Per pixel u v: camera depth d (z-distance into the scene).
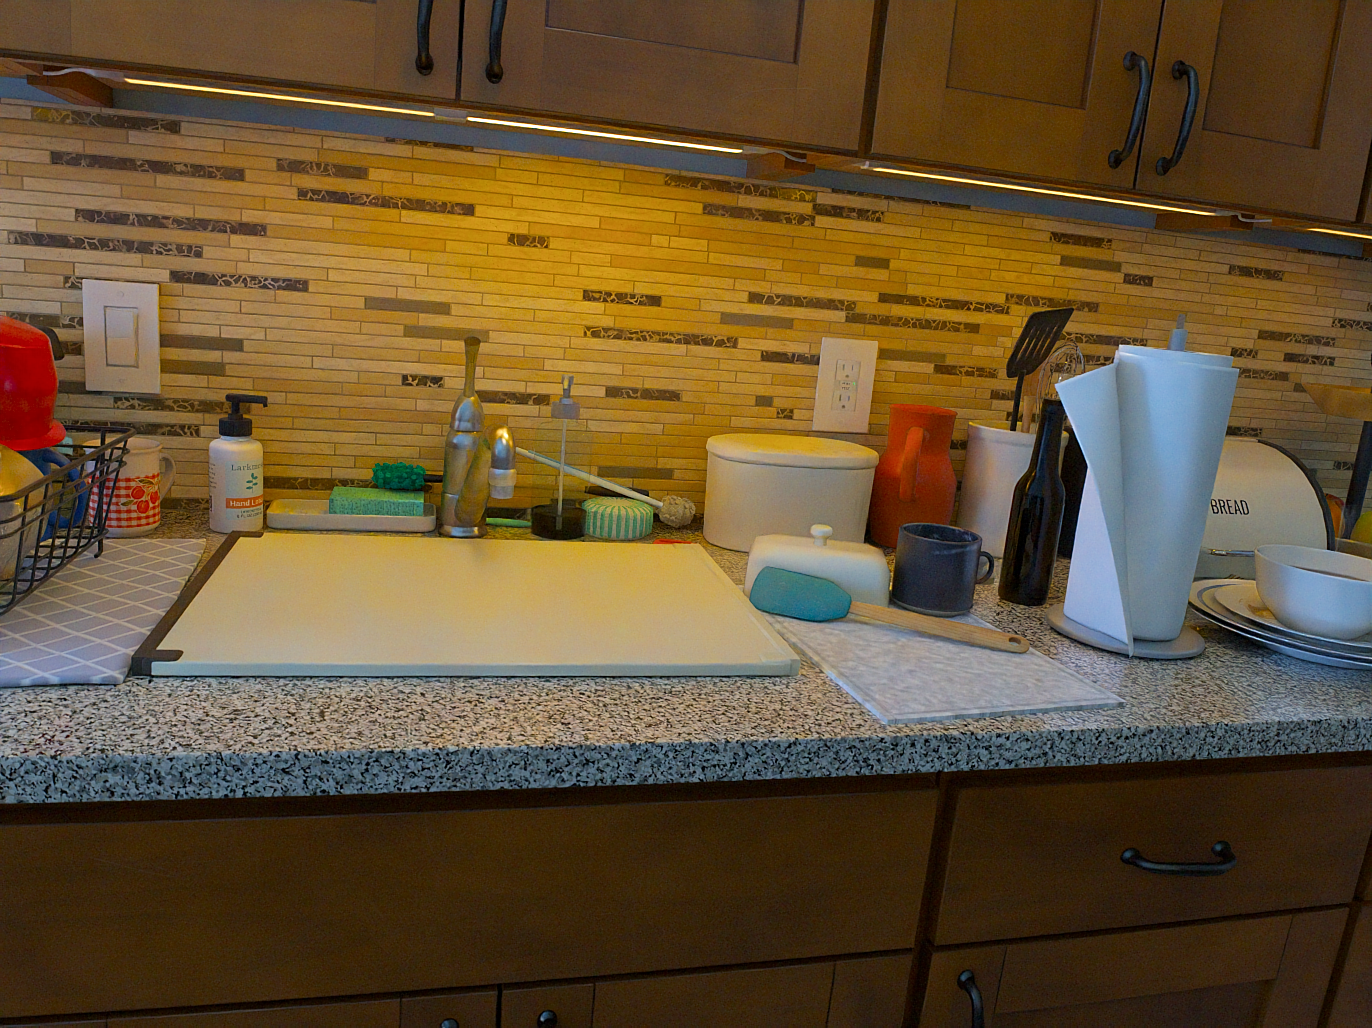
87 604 0.858
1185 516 0.965
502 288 1.225
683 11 0.906
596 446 1.299
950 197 1.343
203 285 1.146
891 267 1.338
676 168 1.249
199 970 0.689
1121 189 1.054
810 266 1.311
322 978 0.712
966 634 0.954
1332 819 0.918
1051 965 0.875
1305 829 0.912
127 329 1.128
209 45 0.816
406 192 1.174
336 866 0.695
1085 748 0.801
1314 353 1.533
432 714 0.721
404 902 0.714
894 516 1.302
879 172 1.266
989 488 1.314
